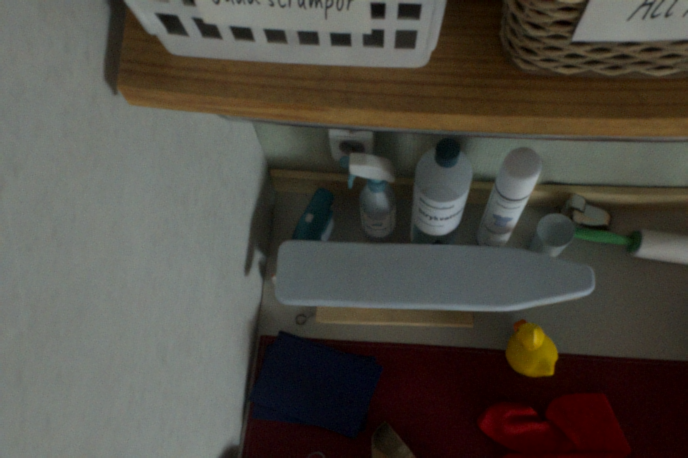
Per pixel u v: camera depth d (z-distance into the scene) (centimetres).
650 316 91.0
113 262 45.8
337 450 84.7
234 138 74.5
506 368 88.4
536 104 43.2
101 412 45.6
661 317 90.9
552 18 38.8
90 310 43.0
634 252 92.3
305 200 97.2
